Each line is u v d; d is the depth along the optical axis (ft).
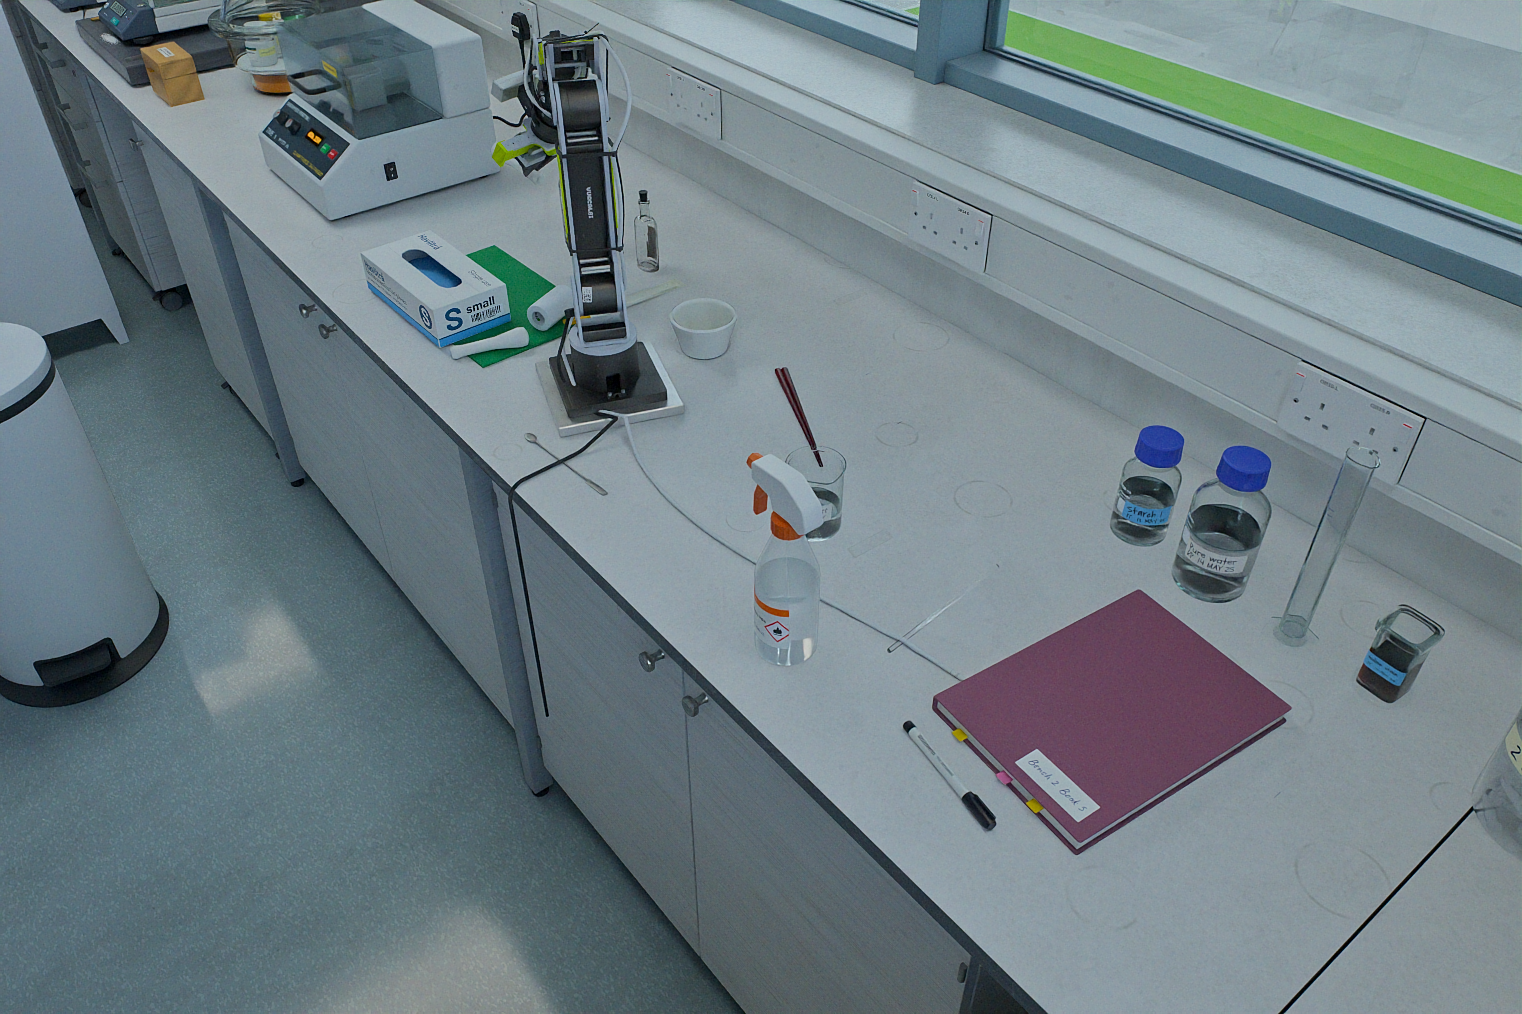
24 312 10.835
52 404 7.201
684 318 5.869
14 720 7.818
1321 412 4.336
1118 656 4.155
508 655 6.497
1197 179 5.377
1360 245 4.887
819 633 4.343
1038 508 4.910
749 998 5.770
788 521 3.844
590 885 6.863
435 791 7.381
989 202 5.271
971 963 3.829
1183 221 5.057
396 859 6.996
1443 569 4.442
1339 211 4.905
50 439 7.205
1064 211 5.168
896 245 6.180
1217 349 4.628
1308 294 4.562
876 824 3.692
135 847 7.053
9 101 9.925
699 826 5.348
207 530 9.344
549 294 5.989
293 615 8.599
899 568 4.620
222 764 7.540
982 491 4.998
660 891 6.240
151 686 8.057
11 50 9.751
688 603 4.466
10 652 7.773
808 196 6.603
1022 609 4.442
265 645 8.363
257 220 7.020
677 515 4.872
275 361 8.647
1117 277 4.877
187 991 6.344
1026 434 5.321
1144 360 4.932
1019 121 5.941
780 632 4.097
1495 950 3.352
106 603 7.913
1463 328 4.365
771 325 6.065
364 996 6.328
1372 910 3.454
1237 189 5.237
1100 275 4.943
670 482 5.045
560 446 5.246
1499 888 3.509
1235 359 4.580
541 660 6.281
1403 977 3.290
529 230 6.912
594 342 5.281
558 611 5.724
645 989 6.365
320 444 8.545
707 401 5.524
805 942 4.885
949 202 5.428
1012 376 5.694
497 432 5.329
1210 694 4.016
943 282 6.008
